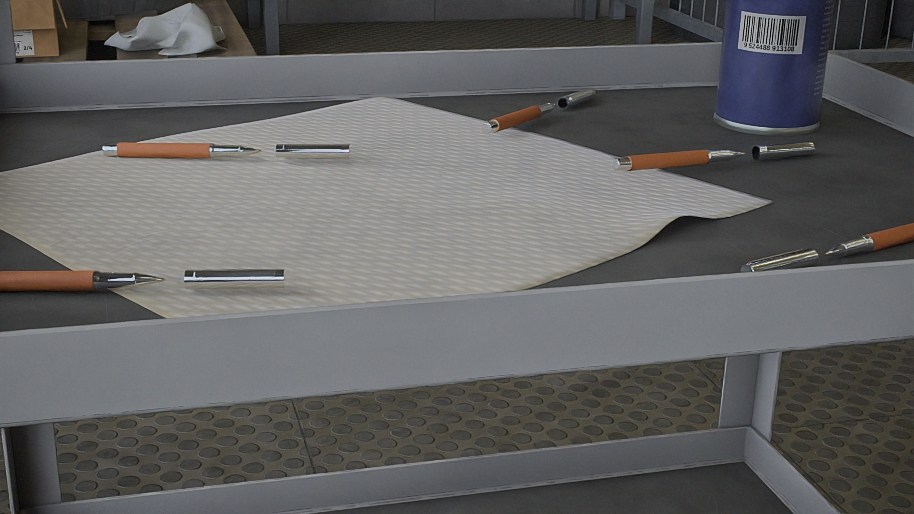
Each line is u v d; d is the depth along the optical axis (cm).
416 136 73.5
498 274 52.8
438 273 52.8
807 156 71.4
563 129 75.9
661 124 77.6
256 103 80.5
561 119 78.3
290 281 51.5
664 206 61.9
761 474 98.6
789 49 73.8
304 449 133.3
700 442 99.4
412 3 377.1
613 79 86.6
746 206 62.2
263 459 131.1
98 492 124.3
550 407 143.6
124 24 285.5
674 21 349.5
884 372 154.3
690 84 88.1
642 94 85.3
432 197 62.6
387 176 65.8
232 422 138.6
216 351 41.0
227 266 53.0
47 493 86.9
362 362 42.5
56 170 65.5
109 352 40.1
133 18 293.0
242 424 138.2
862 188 65.8
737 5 74.6
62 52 254.5
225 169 66.3
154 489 125.1
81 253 54.1
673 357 45.7
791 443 136.8
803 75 74.5
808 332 46.9
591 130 75.9
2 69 76.0
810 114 75.9
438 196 62.7
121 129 73.7
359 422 139.2
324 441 135.0
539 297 43.4
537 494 95.3
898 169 69.3
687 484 97.2
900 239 57.1
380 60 81.9
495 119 73.0
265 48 323.0
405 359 42.9
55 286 49.5
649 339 45.2
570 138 74.0
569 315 44.0
